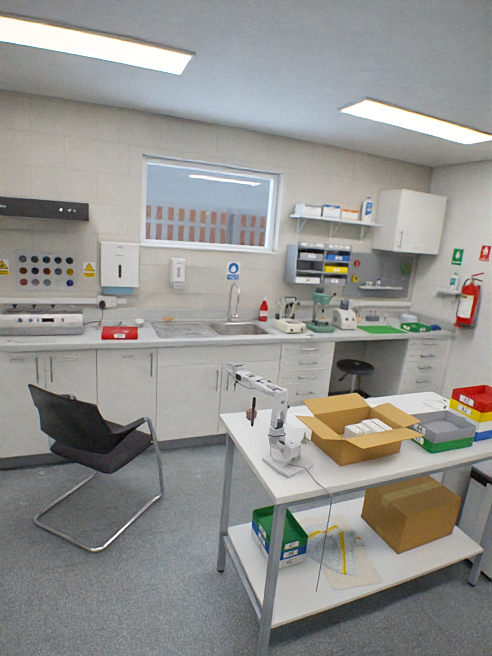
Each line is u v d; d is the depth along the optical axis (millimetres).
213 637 1592
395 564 1745
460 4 1242
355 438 1405
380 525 1911
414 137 2930
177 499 2440
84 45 1763
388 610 1773
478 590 1903
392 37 1514
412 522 1782
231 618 1685
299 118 2738
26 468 2592
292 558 1693
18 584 1737
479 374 3498
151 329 2949
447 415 1764
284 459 1390
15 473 2527
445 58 1636
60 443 2161
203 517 2303
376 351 3969
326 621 1702
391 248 3634
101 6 1445
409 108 2314
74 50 1822
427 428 1574
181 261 3137
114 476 2607
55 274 2894
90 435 1921
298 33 1559
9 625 1542
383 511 1891
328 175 3534
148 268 3147
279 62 1853
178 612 1691
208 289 3378
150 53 1818
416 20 1373
